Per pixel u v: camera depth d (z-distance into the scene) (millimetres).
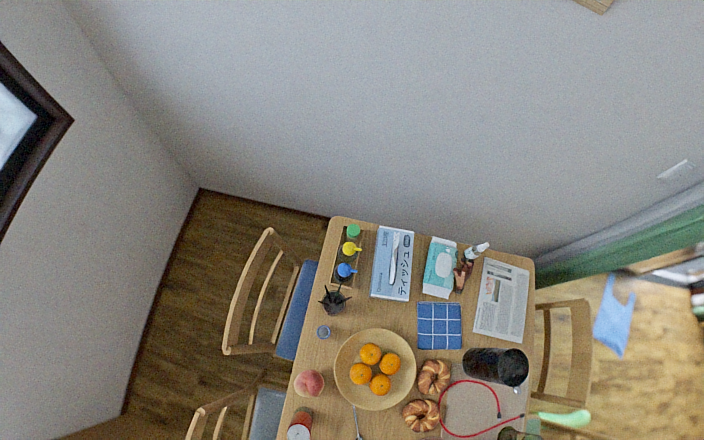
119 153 912
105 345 953
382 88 686
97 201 848
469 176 953
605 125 572
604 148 640
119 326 1047
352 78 675
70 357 751
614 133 581
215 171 1353
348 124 847
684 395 1260
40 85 508
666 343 1447
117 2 502
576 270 1102
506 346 776
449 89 638
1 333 477
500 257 902
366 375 677
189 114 935
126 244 1053
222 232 1566
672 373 1342
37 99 544
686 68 348
